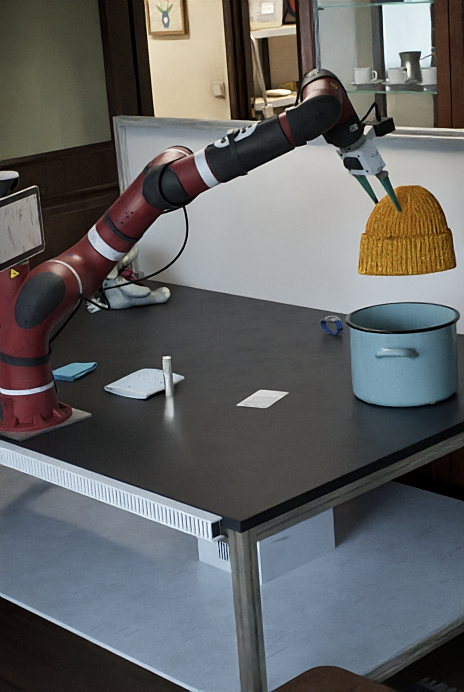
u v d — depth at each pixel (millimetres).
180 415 3301
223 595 3411
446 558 3519
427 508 3843
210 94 7617
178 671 3059
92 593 3480
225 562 3540
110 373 3696
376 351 3207
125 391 3484
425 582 3394
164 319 4223
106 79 5329
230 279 4467
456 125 3870
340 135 3095
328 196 4053
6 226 3159
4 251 3152
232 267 4446
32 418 3275
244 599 2707
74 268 3273
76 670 3573
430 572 3447
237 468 2923
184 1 7590
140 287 4367
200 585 3477
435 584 3379
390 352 3138
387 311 3420
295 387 3446
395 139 3812
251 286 4399
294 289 4255
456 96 3846
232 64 7417
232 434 3138
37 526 3936
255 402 3352
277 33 8230
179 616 3319
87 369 3706
